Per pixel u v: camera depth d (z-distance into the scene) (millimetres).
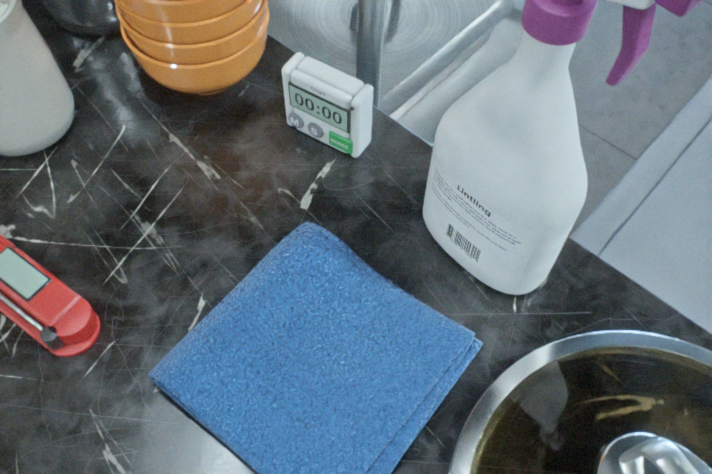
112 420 446
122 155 560
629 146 1581
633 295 499
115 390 456
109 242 516
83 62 614
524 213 414
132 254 511
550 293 498
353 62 902
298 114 556
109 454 434
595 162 1556
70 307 466
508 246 446
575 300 496
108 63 614
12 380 459
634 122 1620
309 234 494
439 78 958
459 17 951
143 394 455
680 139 767
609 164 1553
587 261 513
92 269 504
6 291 471
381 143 570
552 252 450
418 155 564
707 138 763
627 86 1681
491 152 406
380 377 453
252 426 434
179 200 537
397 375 453
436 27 940
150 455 434
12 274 475
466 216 458
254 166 556
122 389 456
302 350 462
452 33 934
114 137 569
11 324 480
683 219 706
